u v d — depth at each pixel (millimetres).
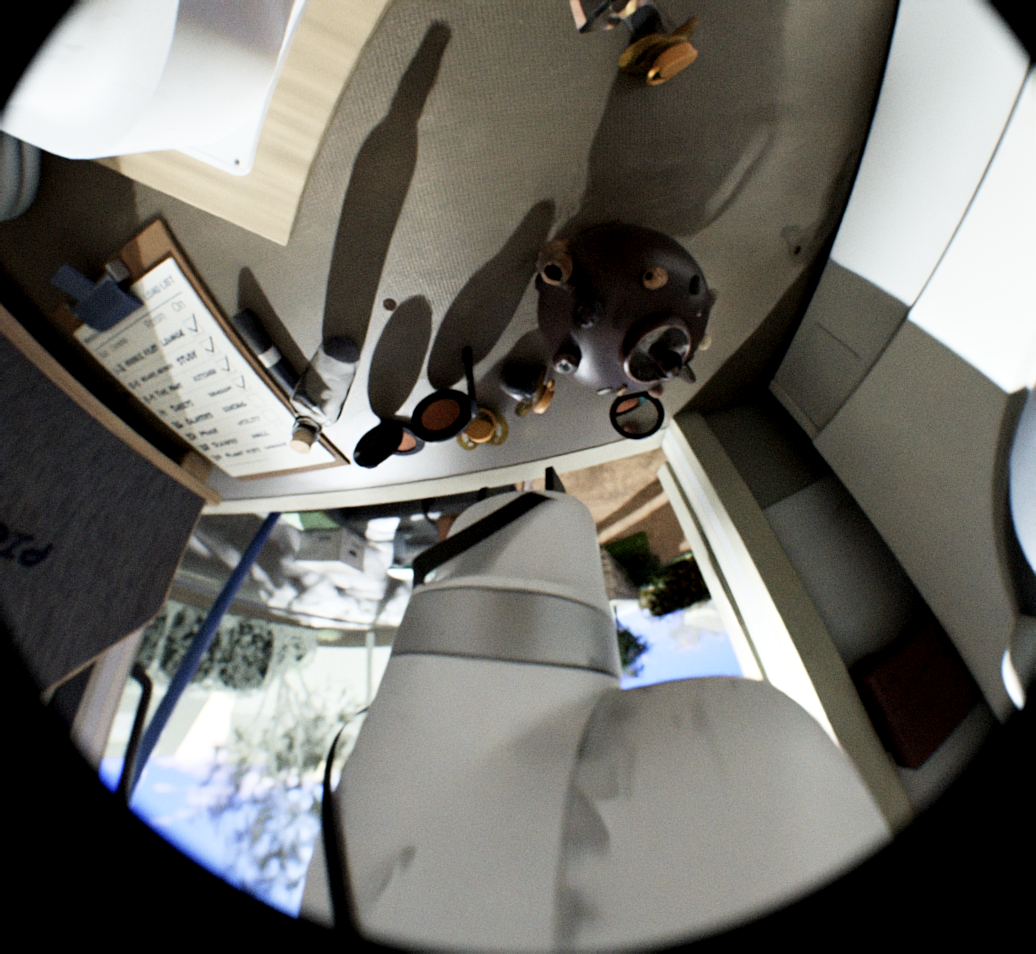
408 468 354
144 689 158
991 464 89
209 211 121
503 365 270
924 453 144
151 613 144
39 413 92
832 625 170
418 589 78
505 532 102
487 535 95
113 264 107
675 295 133
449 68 116
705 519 317
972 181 77
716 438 343
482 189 169
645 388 177
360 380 251
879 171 141
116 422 169
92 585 101
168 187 100
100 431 149
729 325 286
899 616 146
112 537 135
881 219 155
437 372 262
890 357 173
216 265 150
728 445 354
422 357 248
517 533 101
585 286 137
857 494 215
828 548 226
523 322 243
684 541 5882
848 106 133
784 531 257
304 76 94
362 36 89
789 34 102
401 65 109
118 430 170
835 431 246
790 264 242
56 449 103
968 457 107
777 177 179
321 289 188
